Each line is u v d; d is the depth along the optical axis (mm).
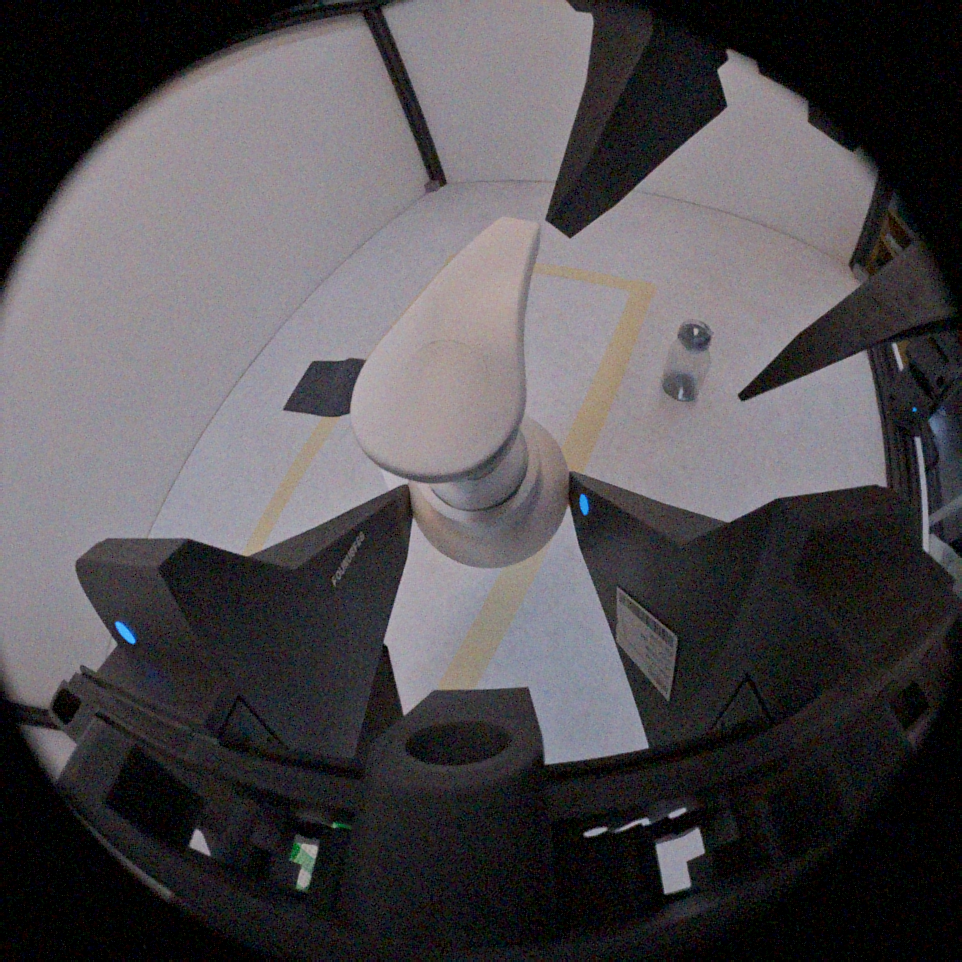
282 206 462
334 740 57
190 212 328
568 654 275
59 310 215
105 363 319
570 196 58
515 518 91
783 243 416
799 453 284
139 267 304
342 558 67
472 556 101
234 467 461
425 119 557
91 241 211
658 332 384
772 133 260
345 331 520
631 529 64
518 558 103
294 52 247
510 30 285
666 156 58
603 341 395
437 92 476
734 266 409
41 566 270
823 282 362
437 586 325
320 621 58
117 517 406
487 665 286
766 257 407
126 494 415
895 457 223
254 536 400
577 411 365
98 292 262
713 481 301
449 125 561
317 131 414
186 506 462
